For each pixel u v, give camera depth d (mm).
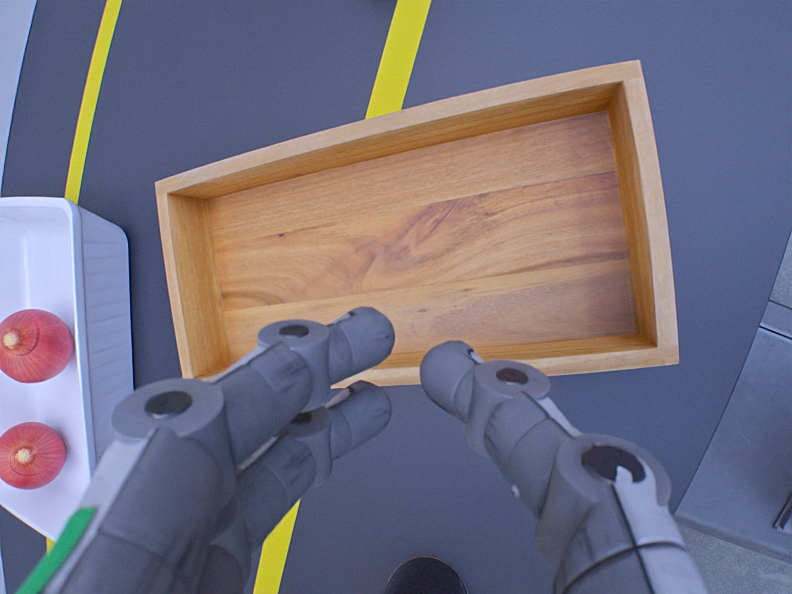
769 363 623
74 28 364
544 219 239
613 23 225
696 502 676
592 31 230
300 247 290
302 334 90
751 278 215
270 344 85
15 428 359
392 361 252
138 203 349
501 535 275
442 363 109
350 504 309
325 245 284
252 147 308
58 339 344
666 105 221
